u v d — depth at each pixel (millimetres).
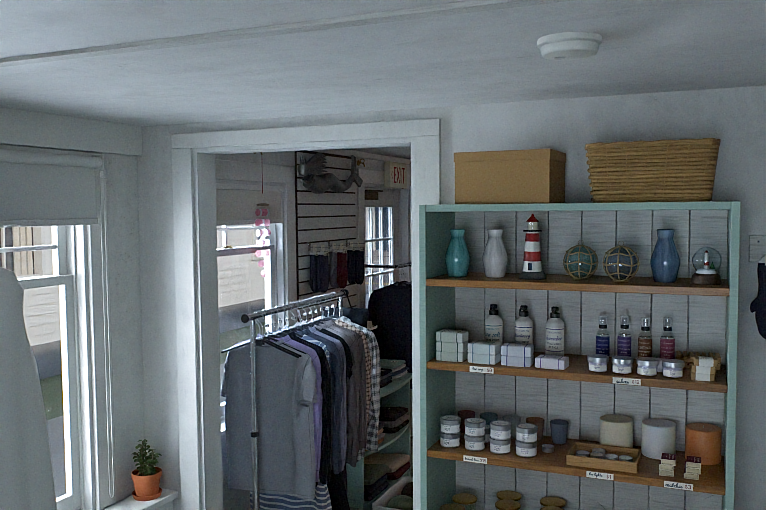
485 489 2597
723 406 2279
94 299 2921
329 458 3492
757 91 2215
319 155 4455
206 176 3086
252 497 3352
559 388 2474
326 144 2790
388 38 1557
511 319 2524
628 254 2362
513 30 1496
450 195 2612
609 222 2379
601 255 2395
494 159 2268
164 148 3089
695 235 2281
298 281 4402
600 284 2123
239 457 3510
